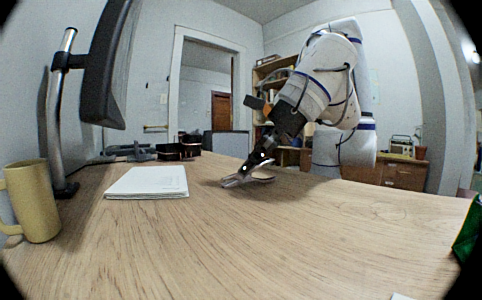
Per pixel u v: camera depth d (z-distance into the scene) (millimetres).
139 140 1397
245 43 2113
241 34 2051
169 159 580
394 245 87
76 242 93
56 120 171
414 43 532
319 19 1491
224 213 217
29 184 61
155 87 1440
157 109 1484
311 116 263
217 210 226
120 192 228
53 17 93
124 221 165
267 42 2278
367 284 60
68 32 141
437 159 423
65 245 79
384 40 912
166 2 1297
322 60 231
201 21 1634
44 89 164
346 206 205
